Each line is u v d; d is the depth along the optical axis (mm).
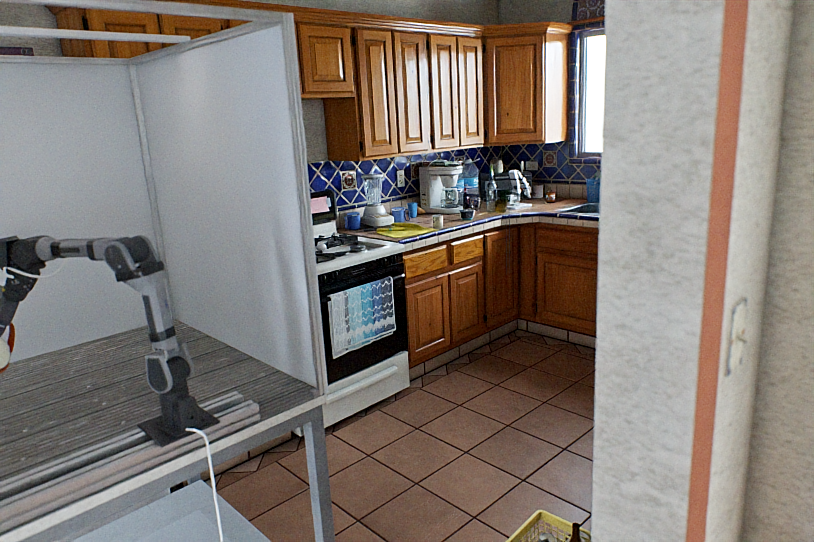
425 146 3842
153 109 1981
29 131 1841
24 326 1905
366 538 2317
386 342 3315
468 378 3664
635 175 816
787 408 1015
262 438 1447
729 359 891
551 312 4160
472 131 4155
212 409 1427
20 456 1332
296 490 2643
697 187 760
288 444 3026
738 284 890
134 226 2102
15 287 1377
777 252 977
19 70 1801
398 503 2516
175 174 1961
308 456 1595
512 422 3123
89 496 1171
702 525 927
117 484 1206
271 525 2422
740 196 839
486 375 3691
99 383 1698
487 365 3836
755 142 853
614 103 816
